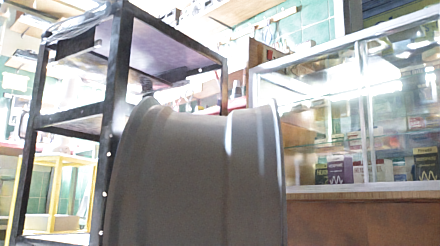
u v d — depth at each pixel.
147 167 0.653
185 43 1.609
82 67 1.727
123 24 1.329
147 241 0.614
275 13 2.622
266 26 2.663
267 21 2.630
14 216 1.467
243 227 0.603
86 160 2.732
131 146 0.673
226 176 0.649
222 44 2.980
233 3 2.615
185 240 0.616
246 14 2.757
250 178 0.633
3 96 3.559
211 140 0.715
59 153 2.506
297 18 2.465
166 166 0.665
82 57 1.612
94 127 1.667
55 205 2.435
